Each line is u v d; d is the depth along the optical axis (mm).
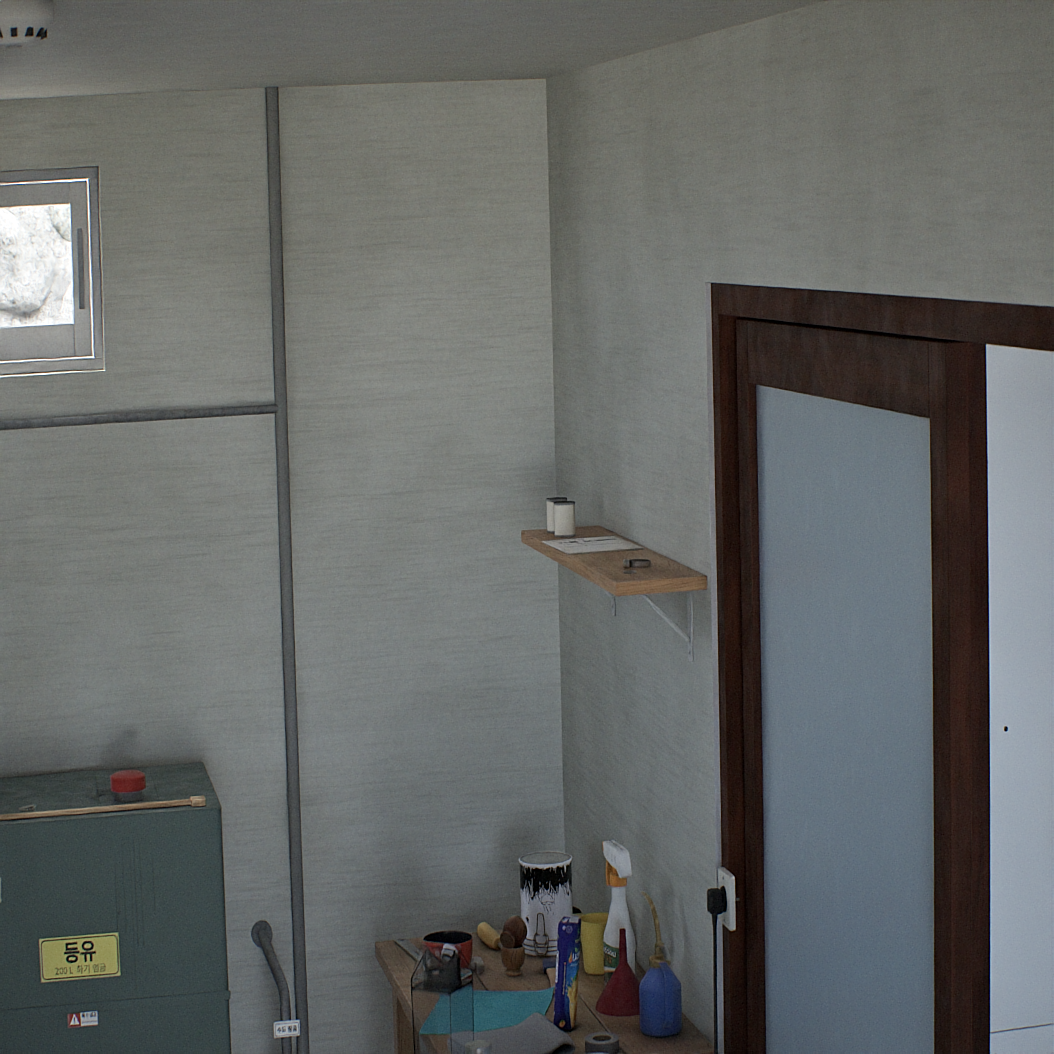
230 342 5426
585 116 5184
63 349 5449
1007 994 4592
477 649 5592
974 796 3443
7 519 5350
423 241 5500
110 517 5398
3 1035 4929
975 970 3462
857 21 3543
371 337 5491
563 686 5611
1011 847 4572
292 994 5559
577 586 5435
